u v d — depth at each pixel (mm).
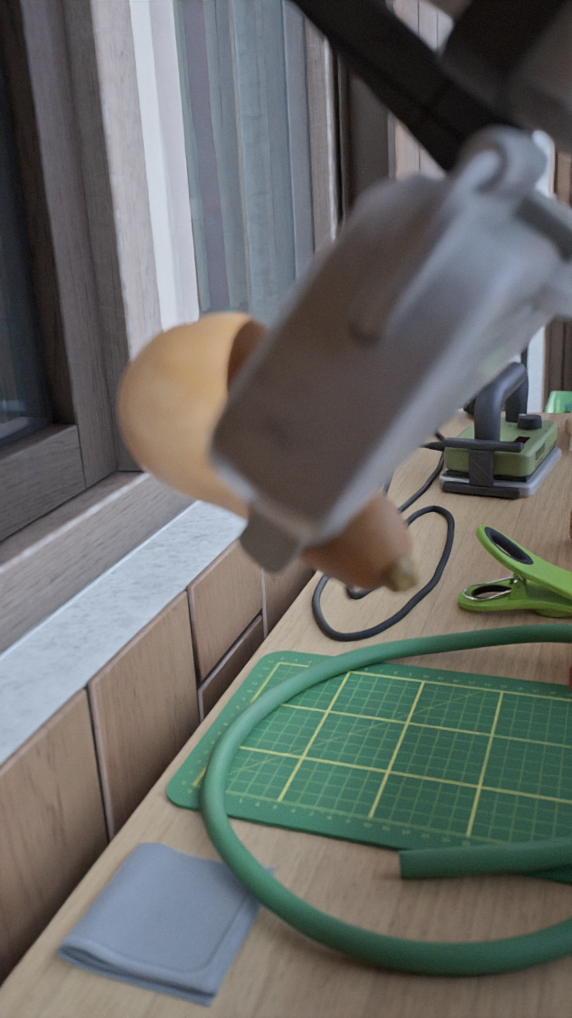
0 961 424
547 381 3604
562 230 277
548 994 369
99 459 643
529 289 206
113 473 672
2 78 550
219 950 394
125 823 487
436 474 1000
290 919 399
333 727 553
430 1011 365
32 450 568
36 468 573
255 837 468
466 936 400
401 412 181
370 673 610
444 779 499
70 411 613
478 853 428
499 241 184
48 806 454
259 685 605
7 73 550
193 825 480
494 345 263
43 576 552
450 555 798
